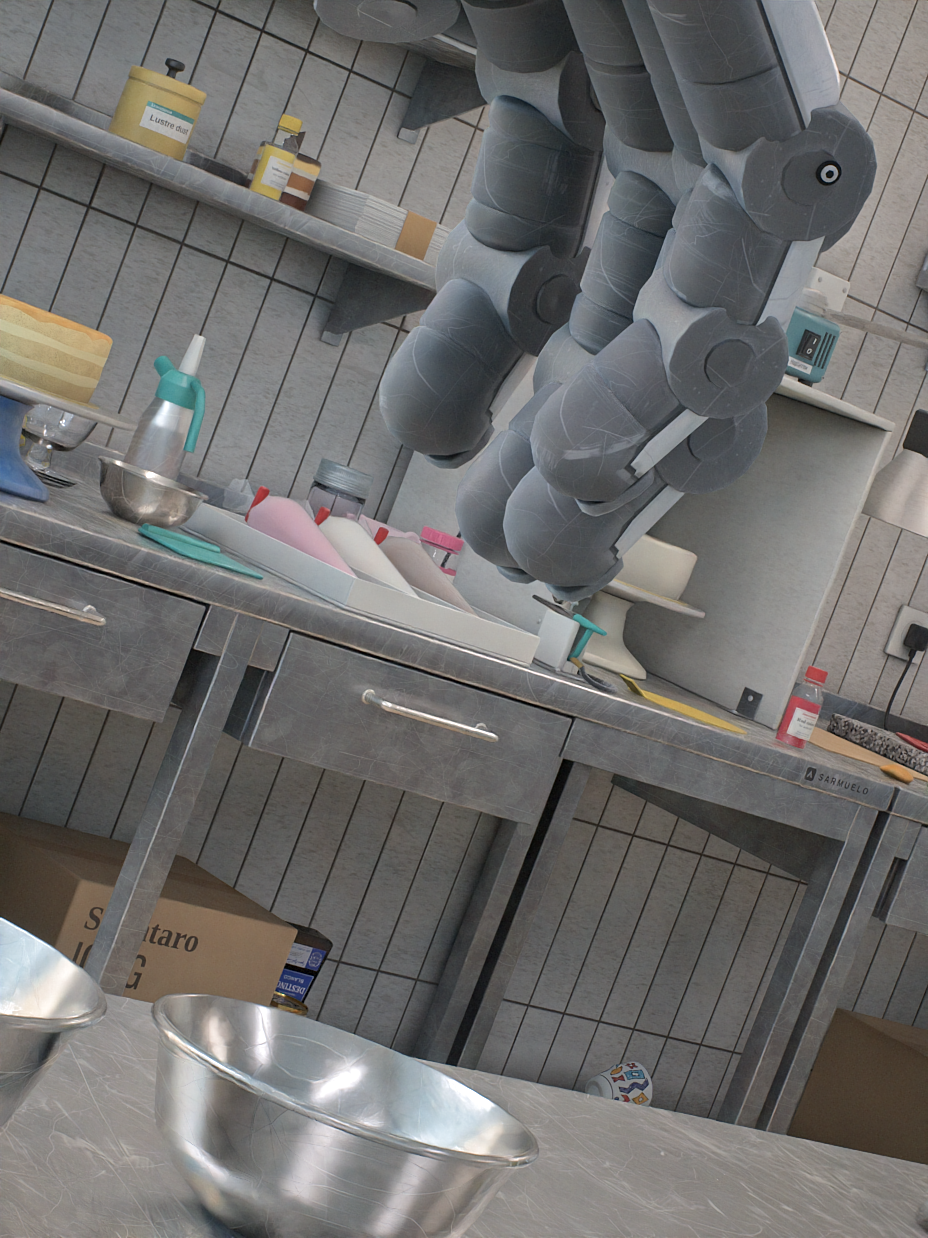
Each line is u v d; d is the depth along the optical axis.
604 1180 1.606
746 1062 4.486
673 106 0.475
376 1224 1.238
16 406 3.722
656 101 0.500
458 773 4.026
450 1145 1.345
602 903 5.176
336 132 4.506
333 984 4.906
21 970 1.236
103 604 3.665
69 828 4.560
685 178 0.492
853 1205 1.776
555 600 4.197
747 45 0.434
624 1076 5.143
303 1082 1.365
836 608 5.298
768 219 0.448
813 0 0.440
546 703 4.068
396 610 3.905
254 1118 1.229
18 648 3.617
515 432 0.524
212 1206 1.265
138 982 4.274
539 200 0.533
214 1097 1.238
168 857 3.808
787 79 0.438
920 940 5.626
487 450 0.525
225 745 4.675
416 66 4.552
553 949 5.143
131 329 4.402
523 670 4.033
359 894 4.889
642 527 0.497
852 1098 5.385
